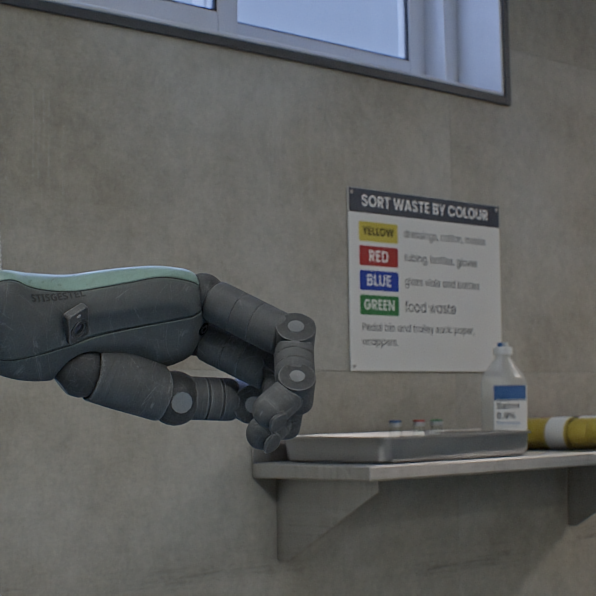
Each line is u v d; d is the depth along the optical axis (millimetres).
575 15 3053
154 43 2272
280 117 2449
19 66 2098
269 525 2379
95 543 2142
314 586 2440
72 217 2148
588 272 3026
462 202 2754
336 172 2532
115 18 2215
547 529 2883
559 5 3016
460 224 2746
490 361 2784
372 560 2538
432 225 2691
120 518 2176
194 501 2275
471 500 2729
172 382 870
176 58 2301
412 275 2646
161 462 2235
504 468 2410
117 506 2173
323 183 2509
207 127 2337
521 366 2854
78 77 2169
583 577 2958
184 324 865
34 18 2120
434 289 2685
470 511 2725
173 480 2249
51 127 2131
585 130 3050
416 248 2657
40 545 2076
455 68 2930
